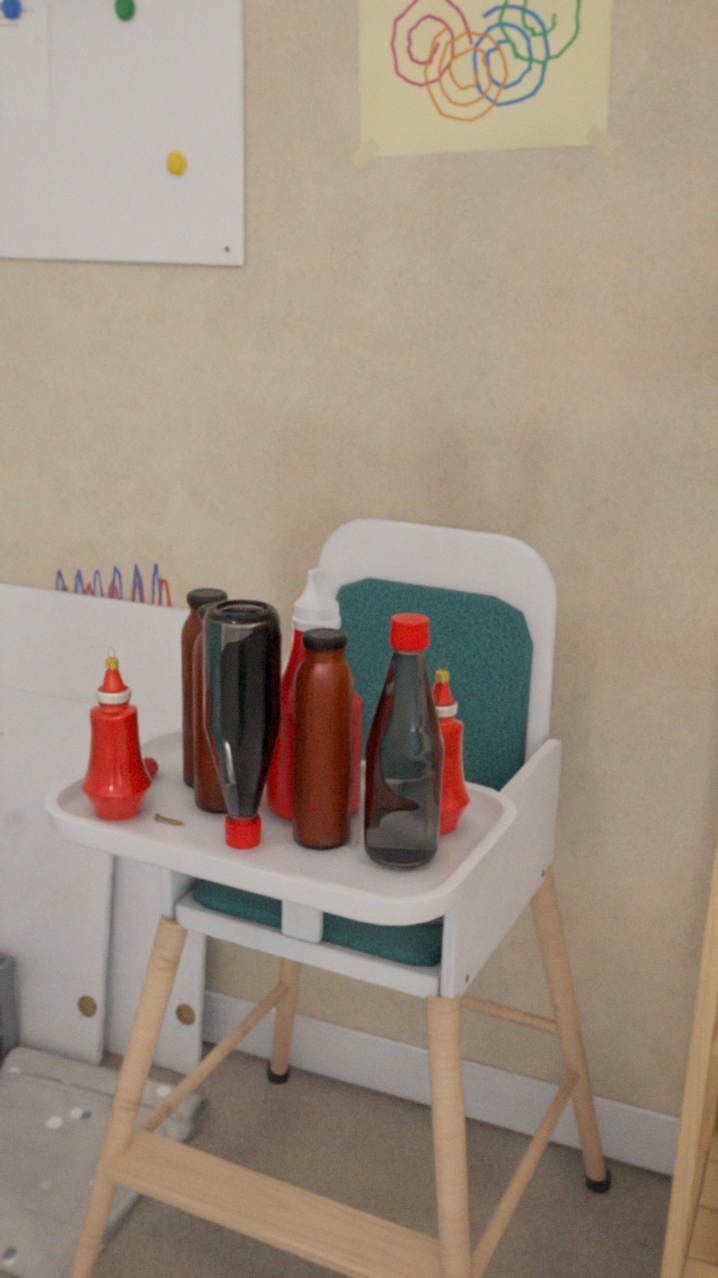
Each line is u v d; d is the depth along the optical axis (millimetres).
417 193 1474
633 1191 1675
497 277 1465
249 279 1586
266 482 1656
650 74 1342
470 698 1454
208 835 1144
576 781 1603
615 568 1506
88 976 1865
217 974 1923
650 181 1372
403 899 1009
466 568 1426
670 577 1484
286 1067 1863
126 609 1777
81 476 1767
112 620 1789
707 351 1398
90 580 1811
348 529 1478
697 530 1456
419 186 1471
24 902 1894
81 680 1828
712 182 1348
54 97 1608
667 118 1348
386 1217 1617
